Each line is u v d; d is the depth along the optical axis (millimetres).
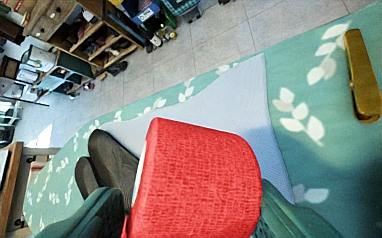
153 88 1629
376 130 136
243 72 210
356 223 132
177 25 1625
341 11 905
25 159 877
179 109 255
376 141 135
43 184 477
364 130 140
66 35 1790
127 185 270
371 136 137
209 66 1314
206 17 1438
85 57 1946
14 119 4048
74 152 414
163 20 1740
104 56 2075
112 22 1541
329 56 164
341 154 145
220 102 219
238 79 211
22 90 4684
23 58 1931
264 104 187
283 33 1052
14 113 4457
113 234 70
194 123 235
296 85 175
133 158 274
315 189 150
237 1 1294
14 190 816
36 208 470
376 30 149
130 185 267
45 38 1582
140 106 309
